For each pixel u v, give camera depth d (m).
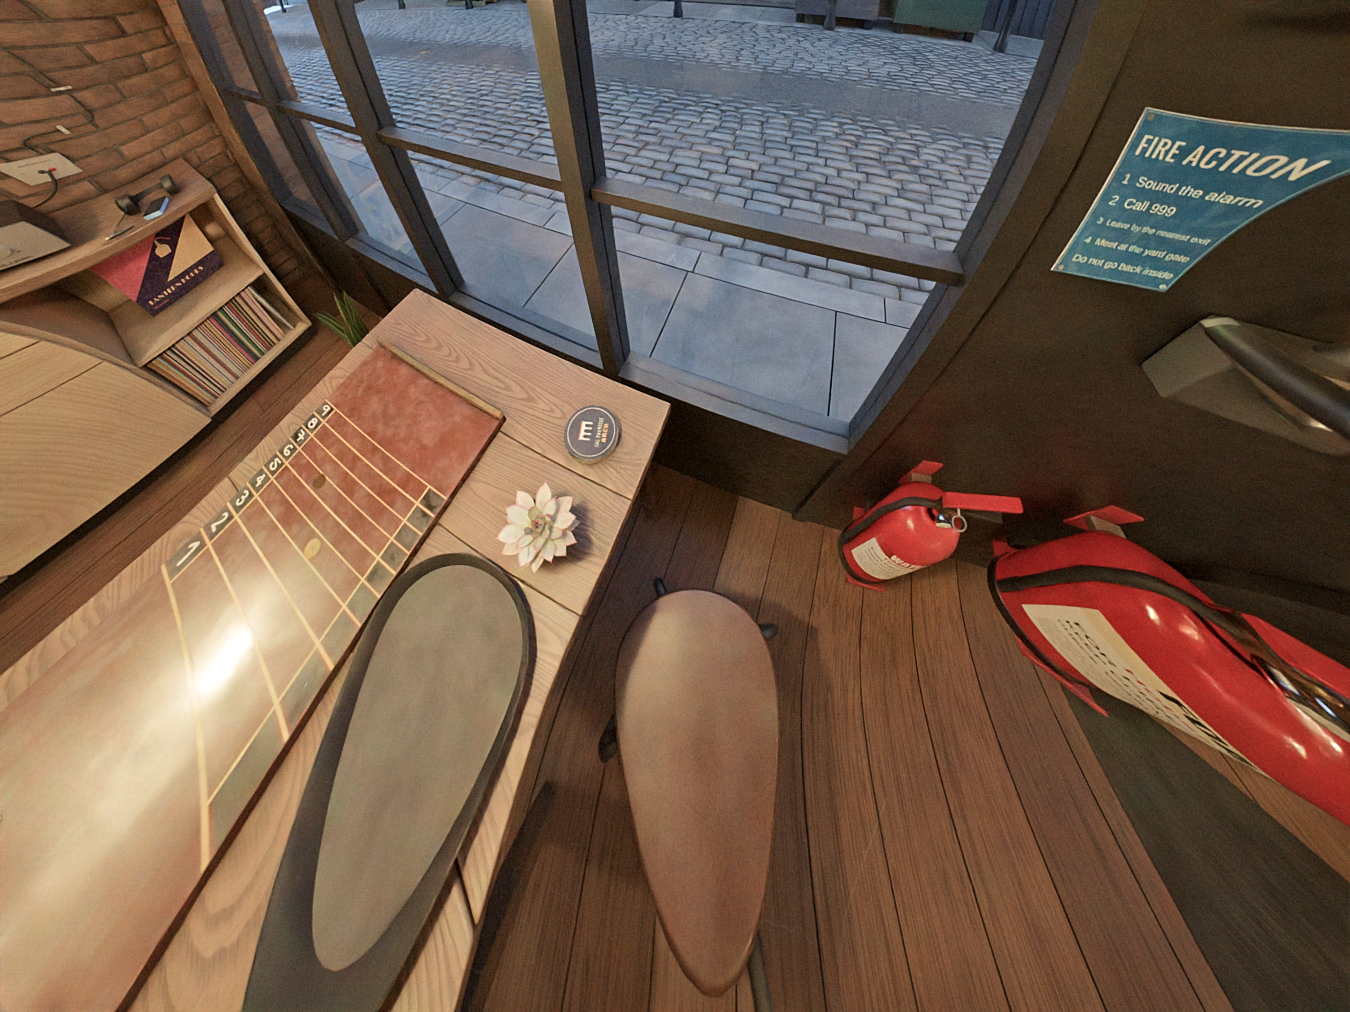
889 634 0.738
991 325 0.438
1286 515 0.396
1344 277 0.261
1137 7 0.231
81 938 0.302
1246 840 0.617
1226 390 0.304
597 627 0.797
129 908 0.302
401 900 0.287
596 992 0.526
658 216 0.582
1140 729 0.655
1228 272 0.287
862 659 0.708
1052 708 0.658
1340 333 0.282
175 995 0.291
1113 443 0.445
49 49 0.917
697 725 0.455
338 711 0.334
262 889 0.301
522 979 0.533
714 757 0.435
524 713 0.337
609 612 0.828
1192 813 0.620
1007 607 0.603
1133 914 0.573
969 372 0.489
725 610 0.581
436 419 0.640
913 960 0.538
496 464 0.596
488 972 0.425
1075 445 0.477
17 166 0.908
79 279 1.018
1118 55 0.253
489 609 0.413
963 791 0.602
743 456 0.911
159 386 0.958
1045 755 0.629
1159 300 0.328
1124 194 0.301
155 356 0.955
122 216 0.881
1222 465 0.393
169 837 0.313
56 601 0.843
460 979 0.274
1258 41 0.213
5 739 0.363
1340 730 0.380
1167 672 0.431
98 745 0.348
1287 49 0.211
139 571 0.434
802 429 0.757
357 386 0.682
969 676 0.679
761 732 0.449
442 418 0.643
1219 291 0.298
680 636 0.548
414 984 0.275
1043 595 0.541
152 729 0.346
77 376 0.817
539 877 0.562
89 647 0.388
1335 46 0.205
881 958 0.536
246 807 0.313
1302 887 0.608
